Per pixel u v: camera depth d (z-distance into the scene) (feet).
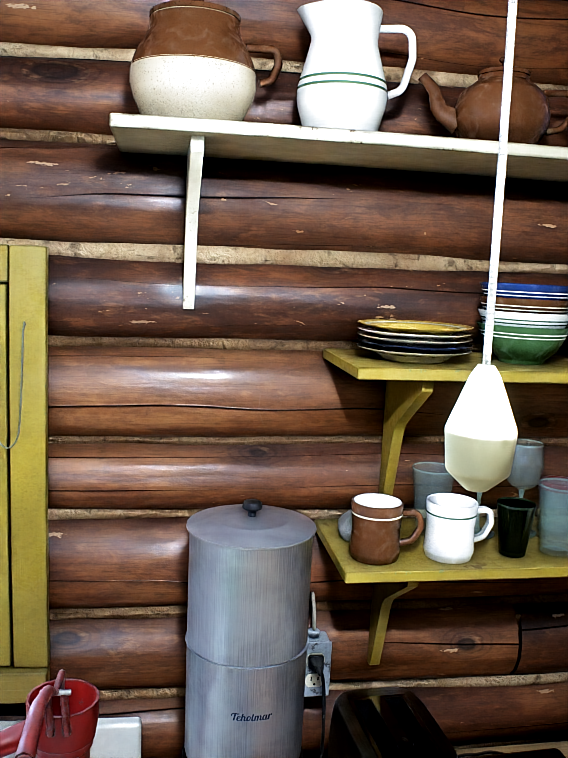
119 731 4.361
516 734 5.000
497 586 4.796
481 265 4.589
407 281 4.446
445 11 4.213
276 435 4.556
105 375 4.235
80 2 3.905
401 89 3.760
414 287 4.431
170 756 4.607
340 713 4.105
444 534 3.941
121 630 4.523
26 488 4.136
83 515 4.437
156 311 4.225
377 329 3.996
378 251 4.461
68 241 4.215
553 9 4.337
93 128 4.113
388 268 4.500
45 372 4.067
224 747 3.701
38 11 3.903
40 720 2.904
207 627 3.667
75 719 3.692
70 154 4.070
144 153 4.128
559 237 4.519
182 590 4.485
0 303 3.976
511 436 0.627
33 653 4.277
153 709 4.626
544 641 4.896
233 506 4.029
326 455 4.544
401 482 4.555
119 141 3.734
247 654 3.620
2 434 4.075
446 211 4.386
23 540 4.175
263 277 4.307
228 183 4.175
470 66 4.364
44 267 3.983
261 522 3.764
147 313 4.225
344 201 4.281
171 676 4.570
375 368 3.663
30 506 4.154
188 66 3.381
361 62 3.575
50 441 4.362
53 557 4.336
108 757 4.374
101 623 4.537
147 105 3.531
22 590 4.215
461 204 4.401
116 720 4.393
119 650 4.482
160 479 4.353
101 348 4.324
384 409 4.451
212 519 3.800
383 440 4.457
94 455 4.341
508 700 4.976
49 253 4.202
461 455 0.631
